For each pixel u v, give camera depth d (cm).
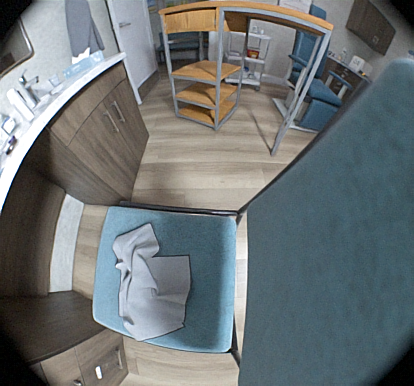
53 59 27.0
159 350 41.7
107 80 41.4
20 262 19.0
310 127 114.4
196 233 34.0
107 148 51.9
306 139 120.0
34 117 15.5
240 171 98.0
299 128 124.1
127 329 19.5
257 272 16.4
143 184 91.5
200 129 118.4
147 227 32.3
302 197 11.2
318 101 88.6
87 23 27.5
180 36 202.8
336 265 6.1
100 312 21.0
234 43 136.3
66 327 17.6
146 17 84.1
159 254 31.1
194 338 21.0
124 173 68.1
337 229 6.9
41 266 31.6
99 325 30.4
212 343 20.4
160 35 192.8
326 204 8.3
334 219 7.3
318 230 8.6
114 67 42.7
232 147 108.7
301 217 10.9
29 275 21.7
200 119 115.8
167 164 99.7
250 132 118.5
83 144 36.7
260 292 14.3
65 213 62.0
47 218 43.4
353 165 6.1
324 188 8.7
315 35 42.5
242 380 8.1
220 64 65.6
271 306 11.3
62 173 42.0
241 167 99.7
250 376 7.6
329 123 11.0
